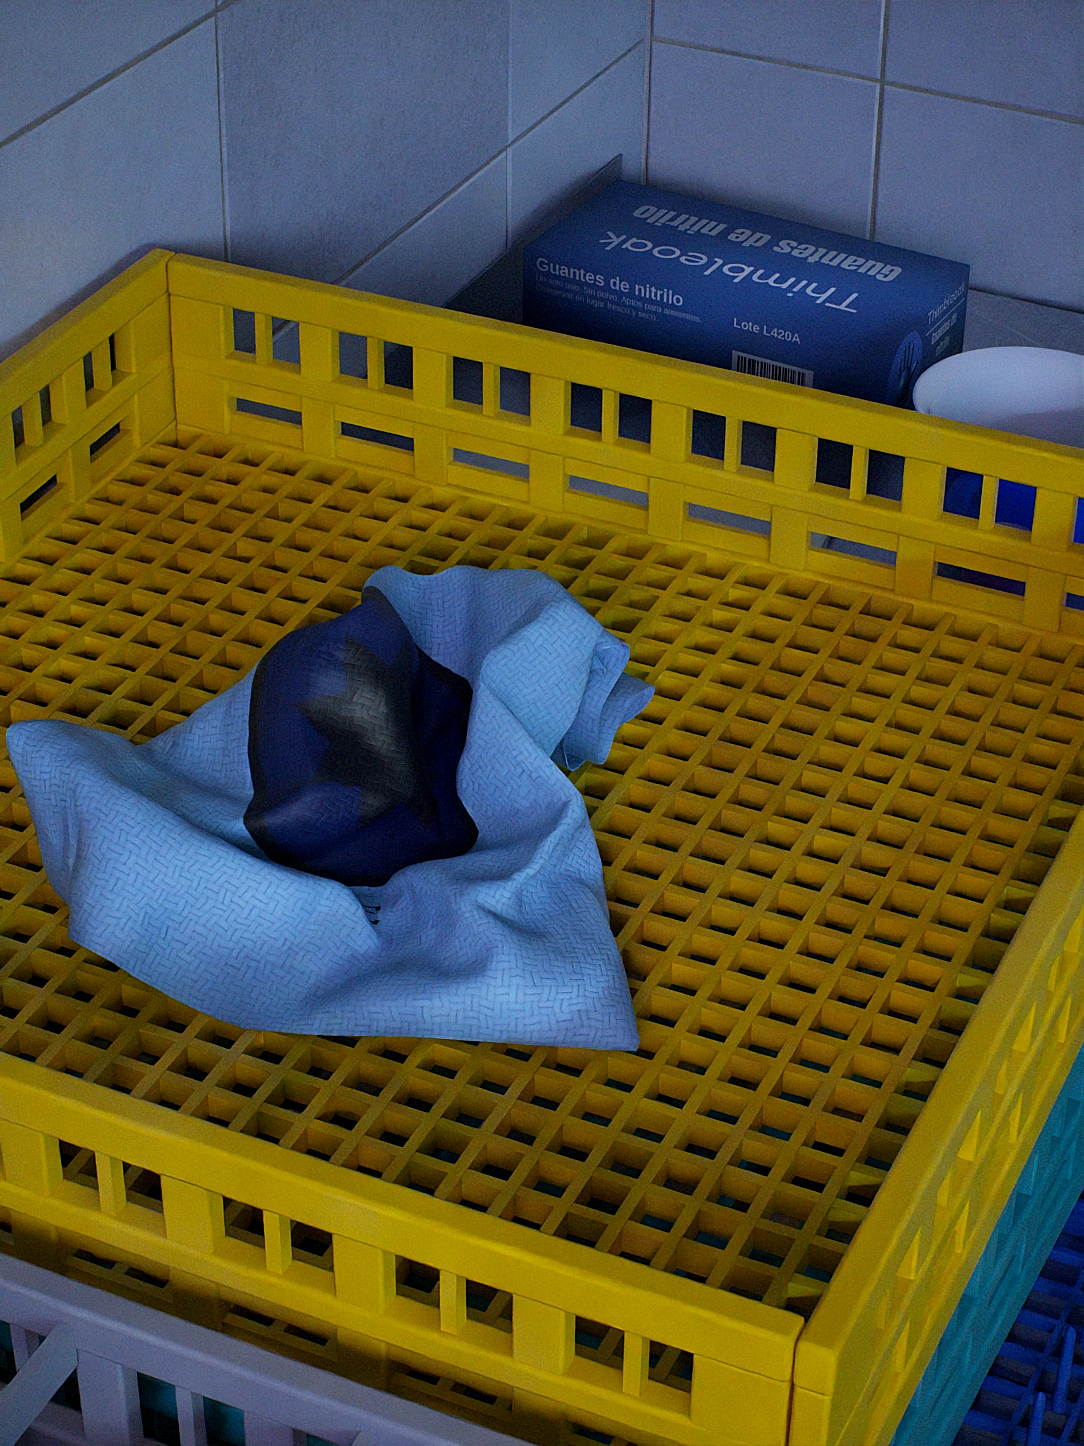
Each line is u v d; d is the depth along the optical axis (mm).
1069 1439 1887
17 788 1104
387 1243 810
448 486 1294
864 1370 803
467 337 1248
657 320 1617
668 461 1238
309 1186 812
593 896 1023
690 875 1076
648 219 1672
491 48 1598
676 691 1177
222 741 1082
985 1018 874
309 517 1274
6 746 1127
